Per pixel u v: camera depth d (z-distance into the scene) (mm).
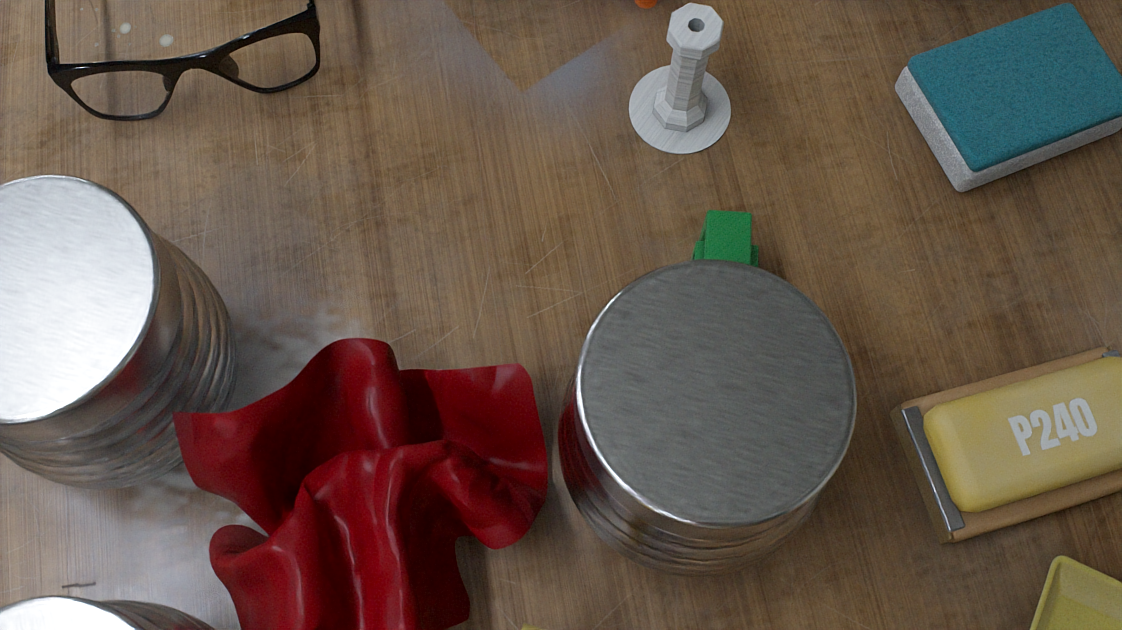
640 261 524
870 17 572
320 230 532
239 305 518
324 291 521
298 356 509
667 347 385
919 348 508
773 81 559
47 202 407
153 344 397
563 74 561
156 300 394
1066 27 535
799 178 539
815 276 521
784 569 473
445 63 564
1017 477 452
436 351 509
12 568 476
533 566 475
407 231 531
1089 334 509
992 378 489
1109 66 527
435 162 544
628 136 548
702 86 557
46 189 409
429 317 515
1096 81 524
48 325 390
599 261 525
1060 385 465
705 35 486
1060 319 512
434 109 555
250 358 509
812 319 389
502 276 522
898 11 573
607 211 534
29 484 489
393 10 576
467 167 543
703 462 371
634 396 379
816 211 533
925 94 528
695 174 541
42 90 562
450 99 557
